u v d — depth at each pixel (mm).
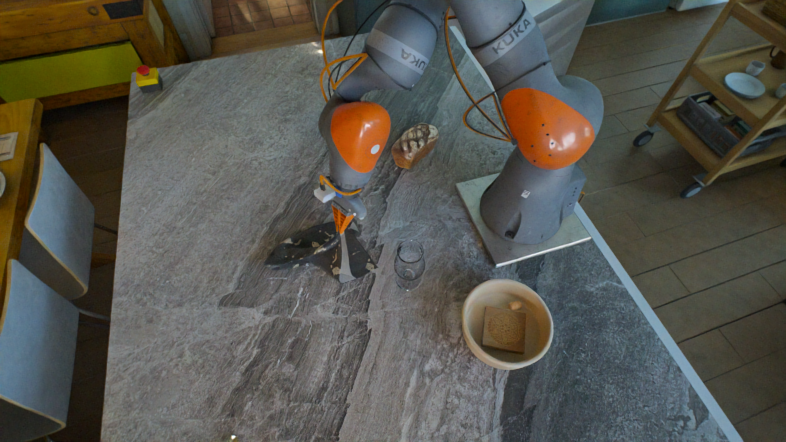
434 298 1077
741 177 2364
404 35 799
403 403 932
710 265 2035
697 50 1986
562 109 825
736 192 2301
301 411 919
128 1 1949
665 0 3288
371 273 1116
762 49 2138
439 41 1737
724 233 2143
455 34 1773
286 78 1583
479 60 871
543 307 998
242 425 902
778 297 1942
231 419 908
